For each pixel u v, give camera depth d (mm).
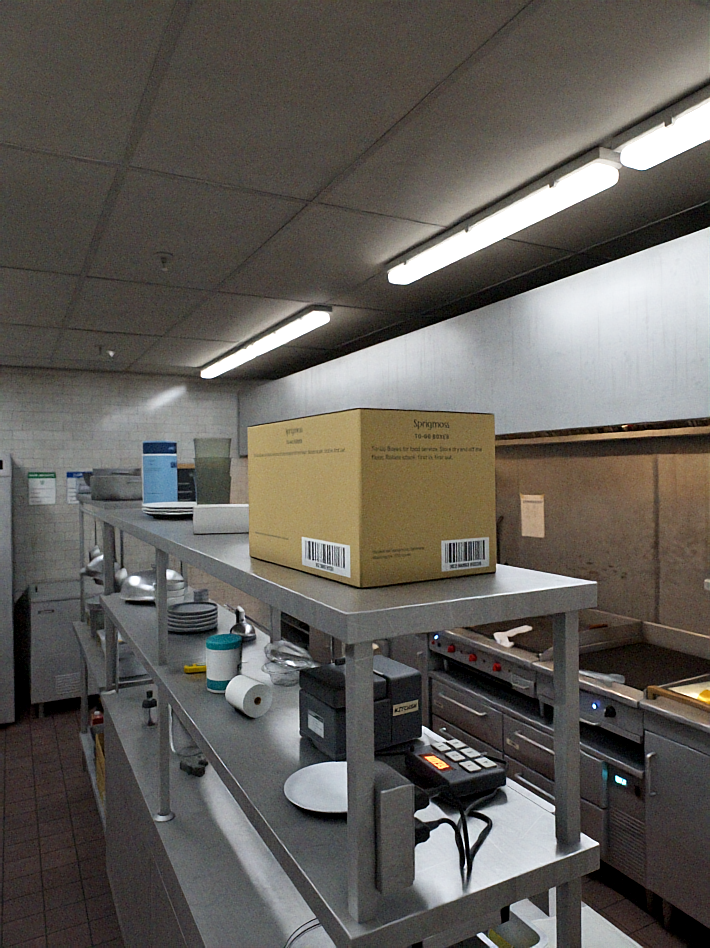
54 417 5653
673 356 2204
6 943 2600
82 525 4111
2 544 4772
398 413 902
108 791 2733
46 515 5623
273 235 2528
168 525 1952
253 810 1024
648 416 2293
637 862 2719
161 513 2180
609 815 2844
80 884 2967
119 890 2480
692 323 2141
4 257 2751
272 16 1311
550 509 4315
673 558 3518
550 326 2702
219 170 1980
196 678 1655
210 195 2159
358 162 1932
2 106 1620
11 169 1956
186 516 2201
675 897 2519
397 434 901
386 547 891
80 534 4107
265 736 1288
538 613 856
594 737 2994
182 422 6155
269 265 2903
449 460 946
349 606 765
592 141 1832
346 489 900
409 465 911
